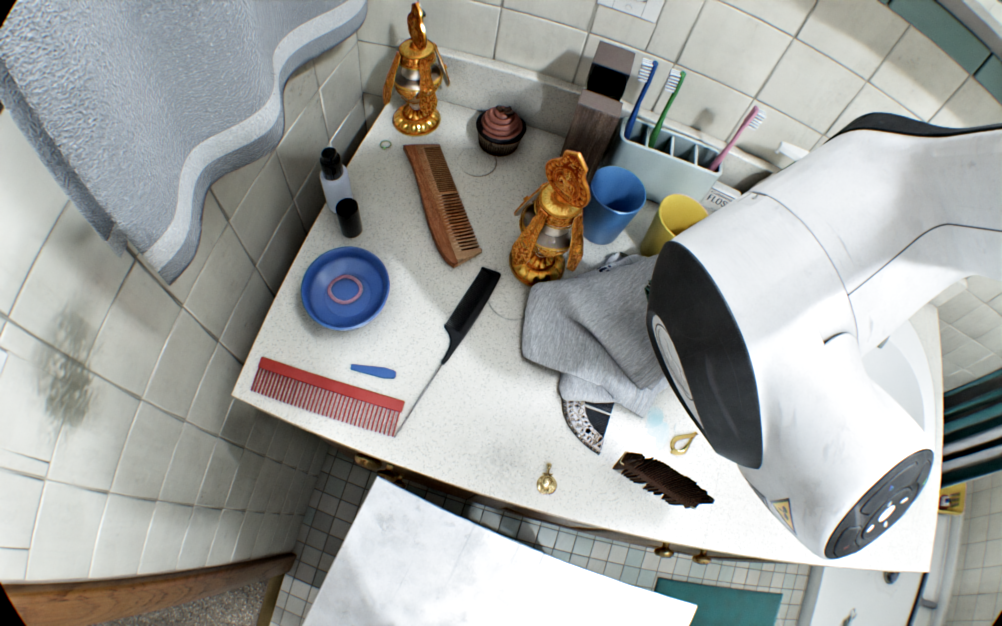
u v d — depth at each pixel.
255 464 0.779
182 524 0.543
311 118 0.616
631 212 0.557
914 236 0.160
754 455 0.199
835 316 0.165
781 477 0.192
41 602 0.235
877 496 0.155
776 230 0.177
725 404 0.187
